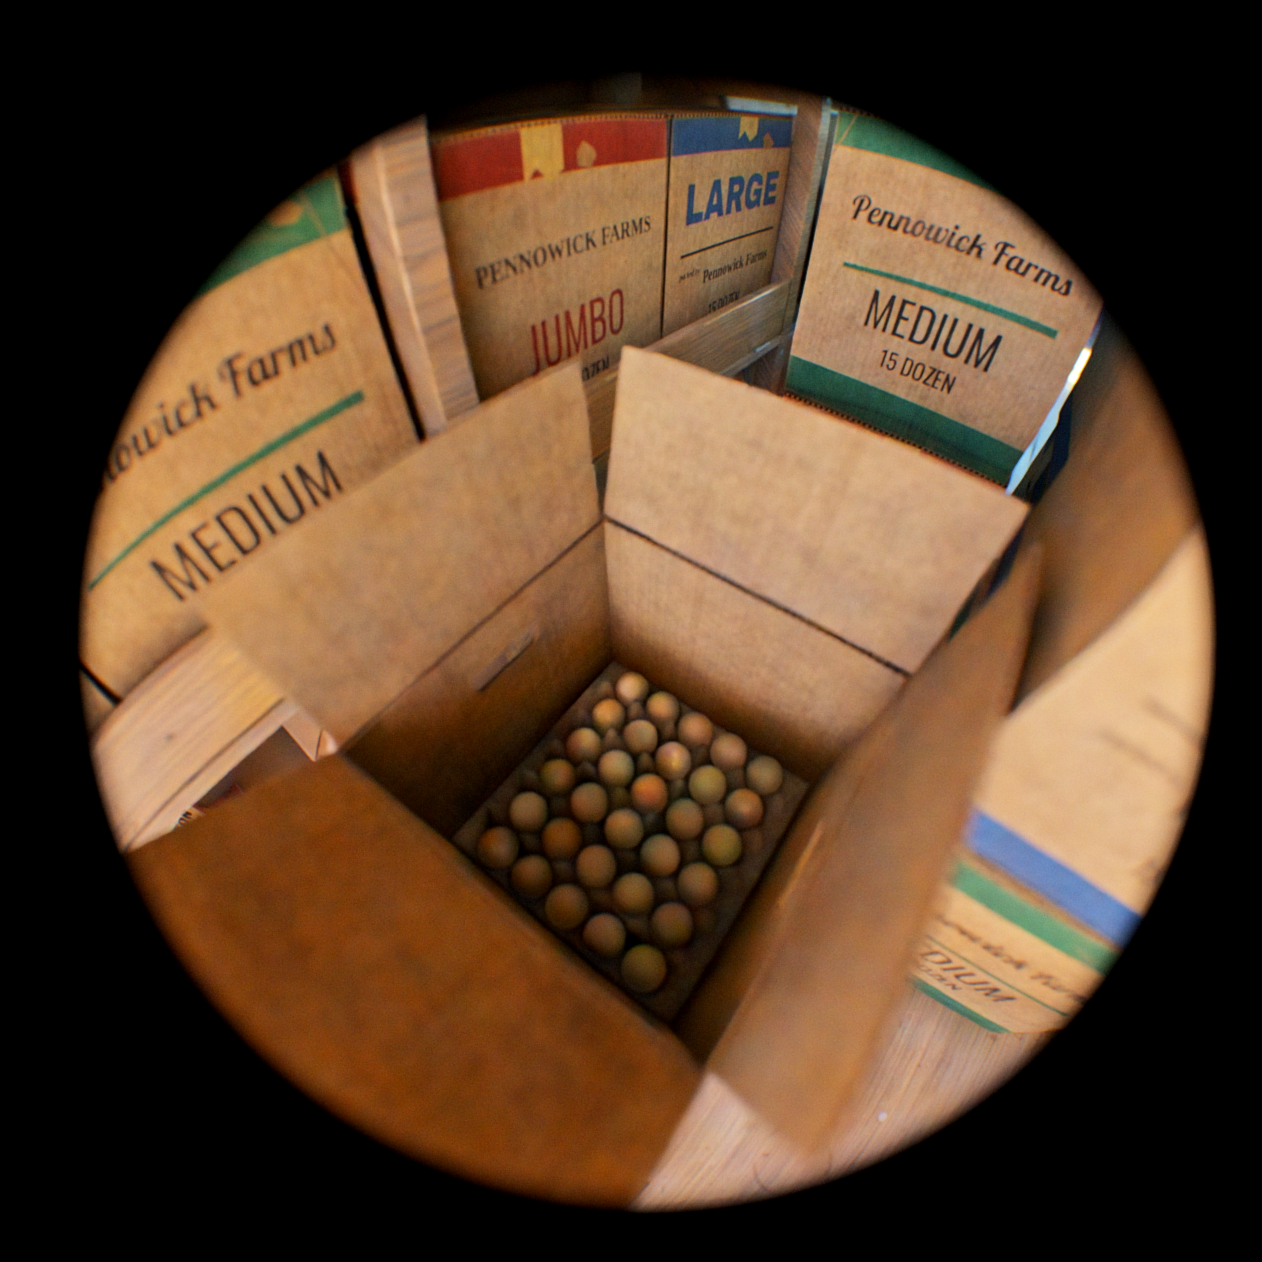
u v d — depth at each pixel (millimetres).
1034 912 288
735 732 610
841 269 517
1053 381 451
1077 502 290
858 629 388
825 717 480
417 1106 182
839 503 347
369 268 407
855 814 303
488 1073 205
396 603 327
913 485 313
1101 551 211
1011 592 257
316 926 233
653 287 576
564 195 407
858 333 554
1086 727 194
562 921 467
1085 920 265
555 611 490
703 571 445
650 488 434
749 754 597
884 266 488
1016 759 231
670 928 458
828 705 465
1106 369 477
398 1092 184
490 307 415
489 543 374
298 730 569
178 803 350
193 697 329
